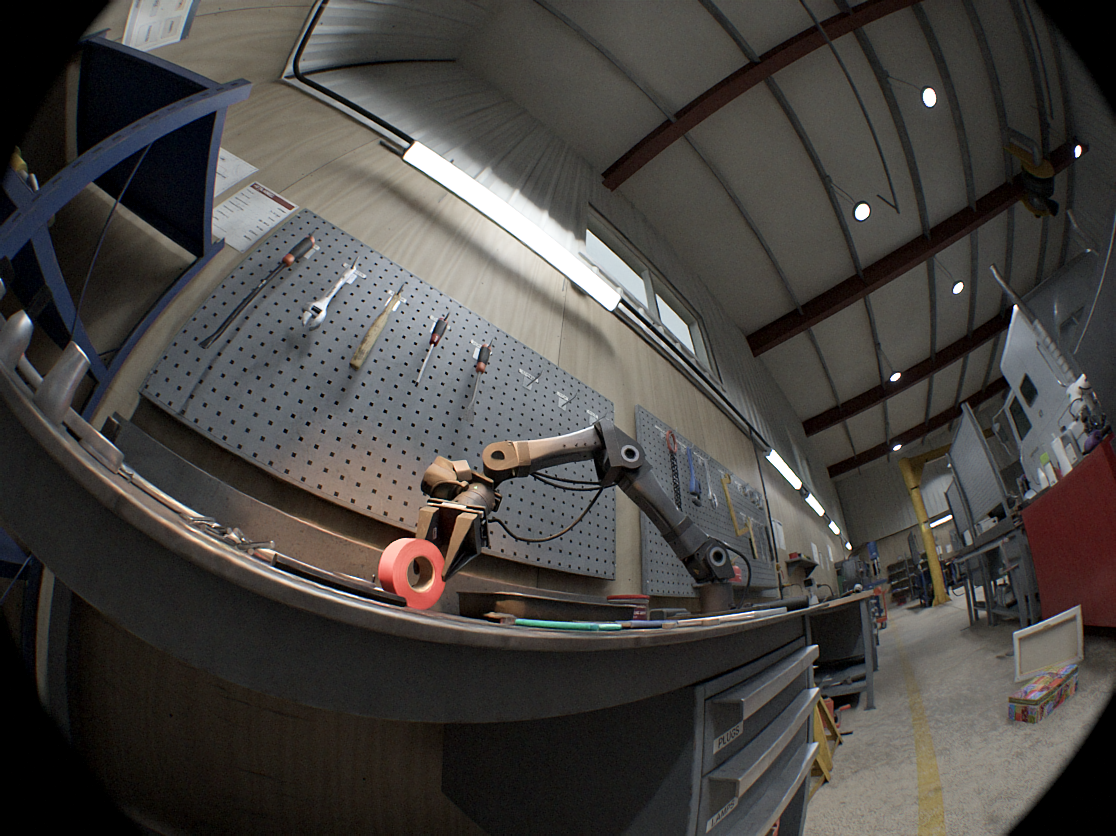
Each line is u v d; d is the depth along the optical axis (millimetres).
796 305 4838
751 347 5585
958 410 6534
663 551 1251
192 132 241
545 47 2409
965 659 913
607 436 670
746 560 592
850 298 4257
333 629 105
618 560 1117
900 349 5376
